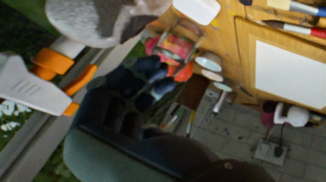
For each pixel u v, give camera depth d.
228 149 0.967
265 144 0.965
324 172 0.985
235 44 0.428
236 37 0.400
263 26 0.332
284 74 0.470
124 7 0.168
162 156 0.071
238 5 0.307
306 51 0.352
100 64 0.466
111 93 0.119
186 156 0.075
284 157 0.994
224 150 0.961
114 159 0.072
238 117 1.060
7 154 0.329
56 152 1.660
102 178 0.069
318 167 0.994
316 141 1.063
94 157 0.075
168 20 0.424
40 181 1.425
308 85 0.490
